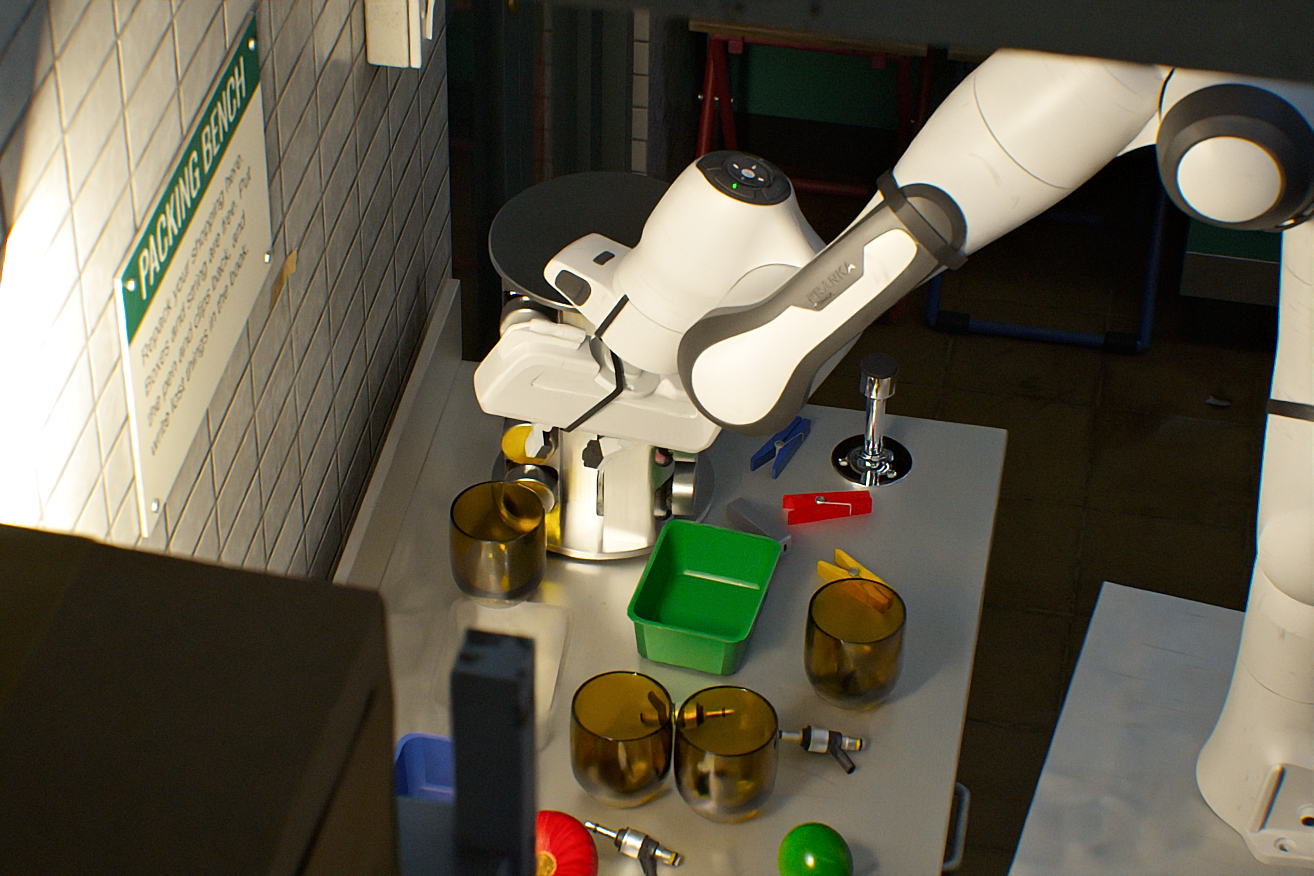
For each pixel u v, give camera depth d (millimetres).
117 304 2003
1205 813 2621
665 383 2566
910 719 2626
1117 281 4483
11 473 1849
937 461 2868
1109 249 4538
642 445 2697
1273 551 2355
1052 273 4495
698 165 2441
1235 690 2576
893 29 1092
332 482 2658
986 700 3861
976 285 4472
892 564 2766
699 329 2387
